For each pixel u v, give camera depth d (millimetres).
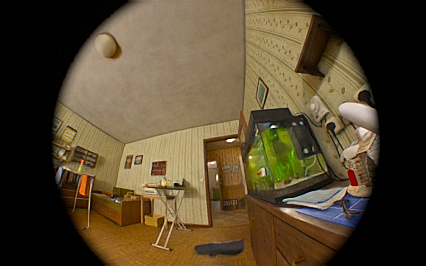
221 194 3491
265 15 384
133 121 2121
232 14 626
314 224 90
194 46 985
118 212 1120
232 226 1517
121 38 590
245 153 893
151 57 983
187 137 2627
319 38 154
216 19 684
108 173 2146
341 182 198
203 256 676
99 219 895
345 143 214
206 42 953
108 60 745
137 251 557
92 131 1738
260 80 938
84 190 738
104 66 785
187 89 1648
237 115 2450
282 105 689
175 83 1489
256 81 1087
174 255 649
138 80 1243
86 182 802
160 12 503
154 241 861
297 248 111
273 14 317
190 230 1390
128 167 2538
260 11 398
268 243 281
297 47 316
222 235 1185
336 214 76
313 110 350
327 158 318
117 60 814
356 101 140
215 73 1420
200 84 1589
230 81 1578
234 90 1763
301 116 442
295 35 282
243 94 1857
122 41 628
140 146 2841
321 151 331
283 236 180
